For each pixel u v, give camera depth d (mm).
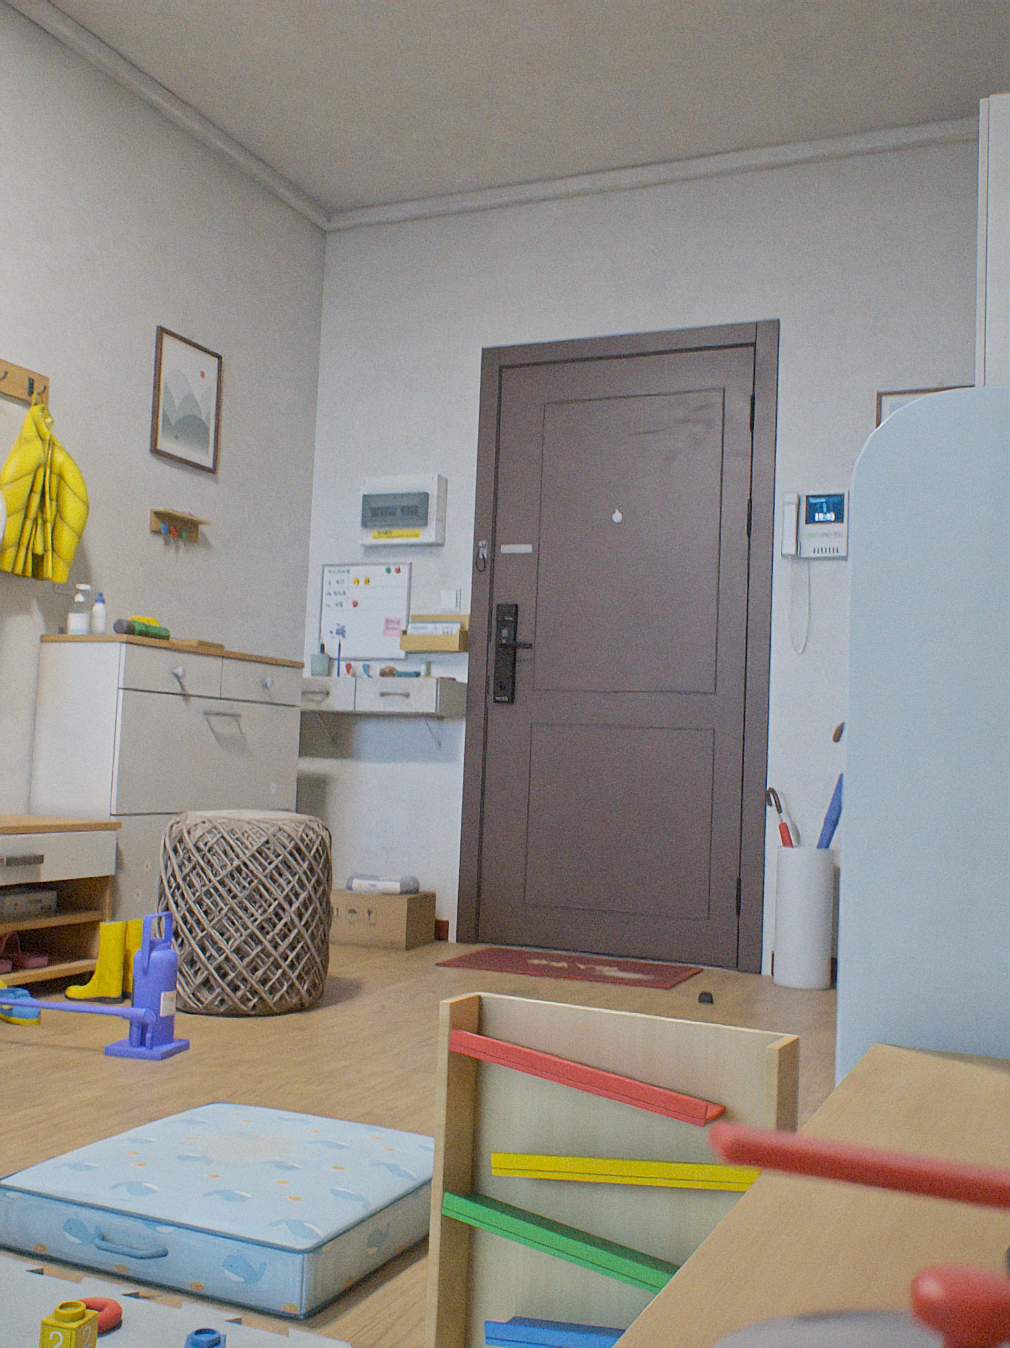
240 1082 2599
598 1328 1257
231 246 4619
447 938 4714
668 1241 1240
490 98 4186
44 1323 1291
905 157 4293
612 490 4610
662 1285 1178
